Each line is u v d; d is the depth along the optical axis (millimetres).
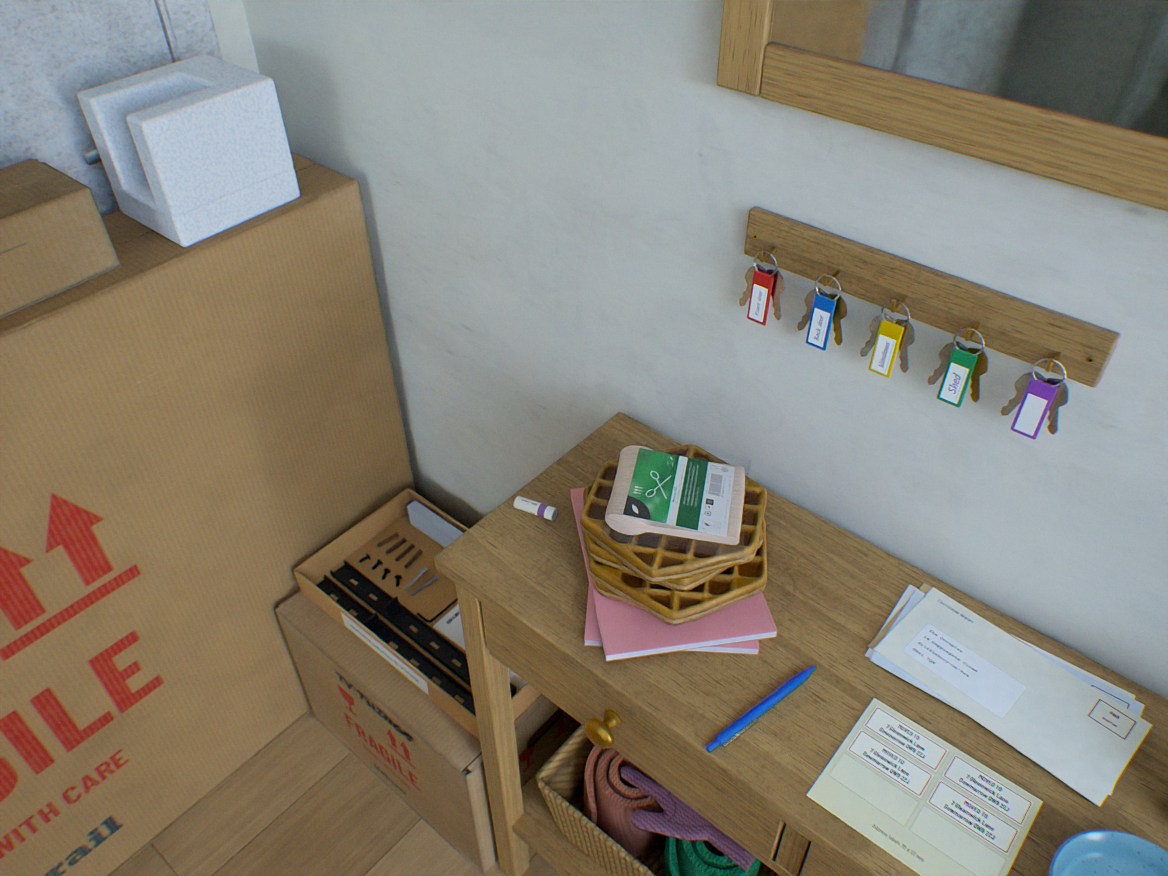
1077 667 865
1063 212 694
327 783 1609
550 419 1302
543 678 986
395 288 1397
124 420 1149
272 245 1207
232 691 1527
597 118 953
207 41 1243
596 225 1036
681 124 886
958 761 793
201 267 1140
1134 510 782
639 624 886
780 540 992
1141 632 840
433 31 1048
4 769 1239
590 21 894
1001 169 708
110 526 1202
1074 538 836
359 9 1114
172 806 1536
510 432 1393
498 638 1011
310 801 1584
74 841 1396
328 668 1460
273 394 1319
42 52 1117
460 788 1320
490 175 1113
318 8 1166
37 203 990
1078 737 805
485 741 1214
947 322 794
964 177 731
